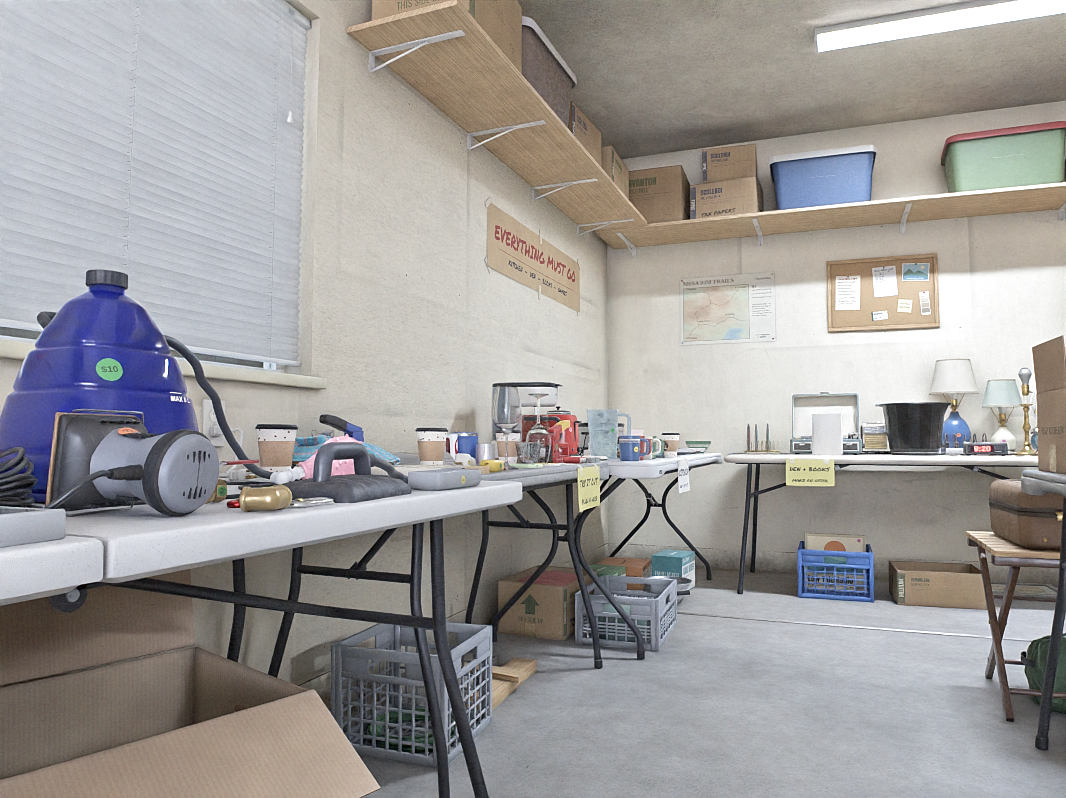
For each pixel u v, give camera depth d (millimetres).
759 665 2642
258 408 1938
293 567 1781
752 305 4658
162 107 1710
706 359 4755
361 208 2385
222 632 1803
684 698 2307
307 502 884
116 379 953
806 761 1840
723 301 4726
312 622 2122
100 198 1562
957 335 4210
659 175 4504
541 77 2943
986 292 4163
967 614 3371
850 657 2726
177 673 1376
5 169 1373
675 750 1916
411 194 2676
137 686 1317
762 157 4678
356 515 920
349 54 2332
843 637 3005
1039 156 3748
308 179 2180
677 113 4312
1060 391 1686
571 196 3920
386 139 2527
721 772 1785
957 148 3906
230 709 1313
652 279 4915
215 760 972
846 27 3330
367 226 2415
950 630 3092
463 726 1352
